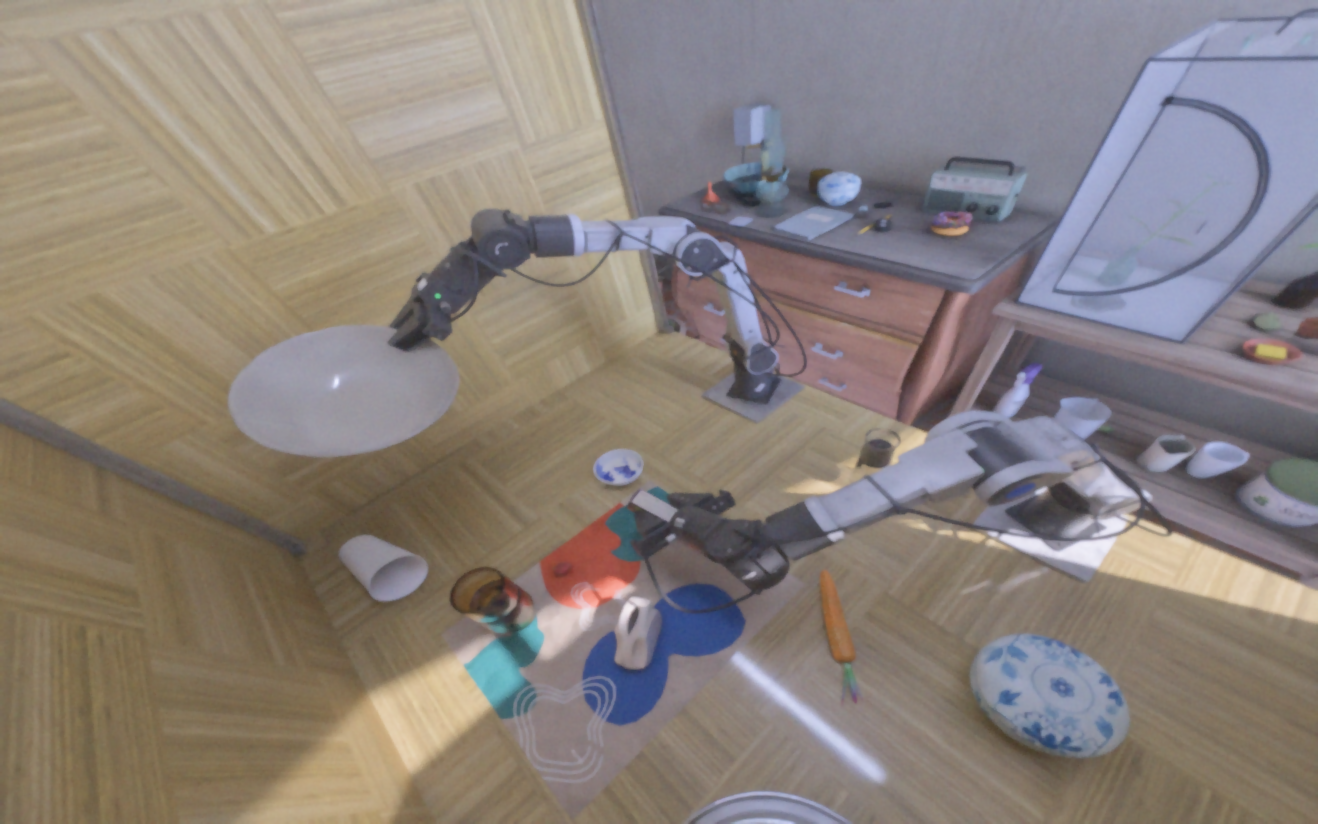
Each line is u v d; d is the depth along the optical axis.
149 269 0.554
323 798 0.451
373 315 0.743
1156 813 0.474
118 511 0.565
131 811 0.316
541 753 0.585
